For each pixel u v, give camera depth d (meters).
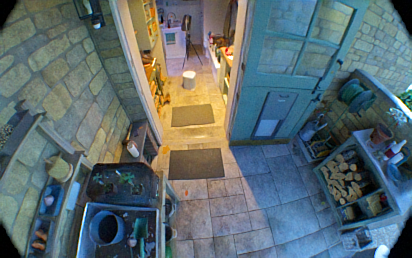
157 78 2.503
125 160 1.298
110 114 1.220
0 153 0.252
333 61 1.050
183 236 1.340
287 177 1.761
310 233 1.267
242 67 1.239
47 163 0.484
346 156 1.322
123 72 1.193
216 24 3.719
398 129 0.863
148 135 1.670
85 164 0.752
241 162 1.938
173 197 1.392
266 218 1.441
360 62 1.256
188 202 1.592
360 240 1.029
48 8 0.464
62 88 0.664
